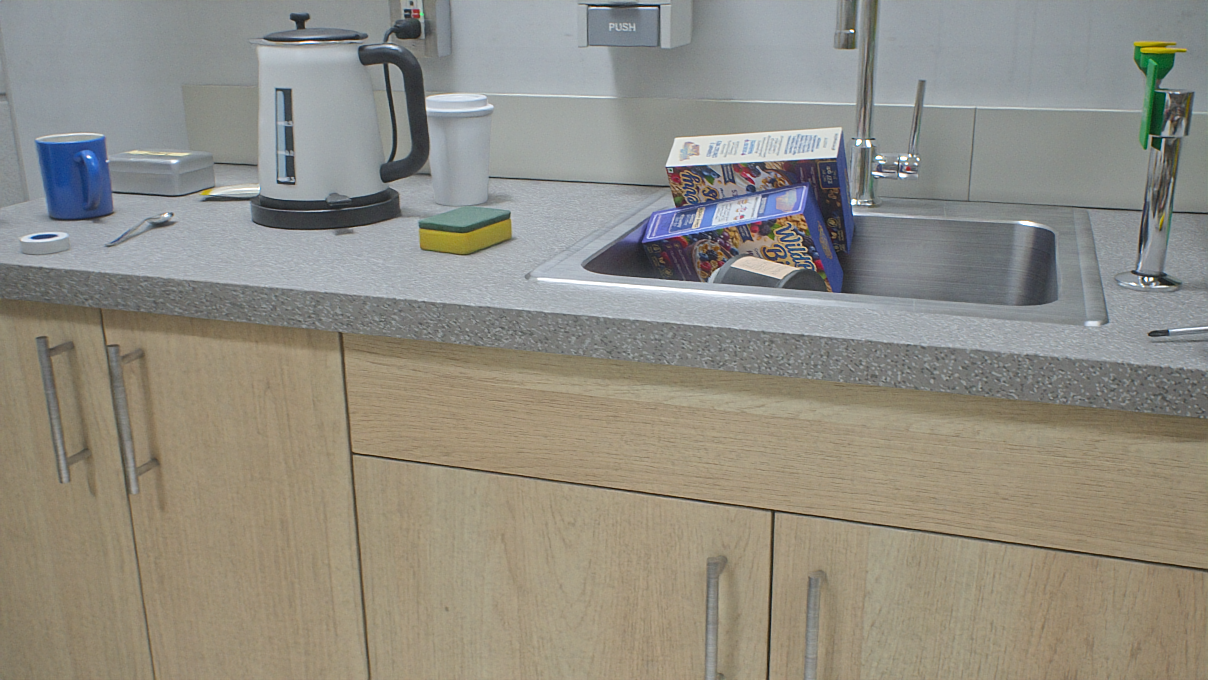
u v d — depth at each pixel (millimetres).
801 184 1353
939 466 1027
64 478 1314
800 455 1066
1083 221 1375
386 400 1195
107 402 1317
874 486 1052
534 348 1077
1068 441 985
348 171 1400
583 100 1634
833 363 989
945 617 1067
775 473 1080
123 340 1284
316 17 1744
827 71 1529
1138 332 984
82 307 1289
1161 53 1238
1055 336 976
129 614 1404
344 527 1261
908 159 1445
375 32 1720
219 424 1275
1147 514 981
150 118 1891
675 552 1138
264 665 1357
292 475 1263
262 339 1223
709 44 1568
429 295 1115
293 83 1367
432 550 1232
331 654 1319
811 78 1538
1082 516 1000
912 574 1065
